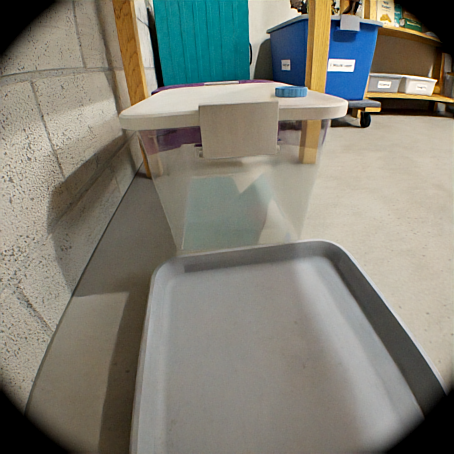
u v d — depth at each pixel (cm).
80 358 28.3
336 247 37.8
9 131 25.4
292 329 30.3
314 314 31.9
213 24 110.4
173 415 22.7
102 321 32.9
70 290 36.1
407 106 170.9
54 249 33.3
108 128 57.6
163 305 33.6
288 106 27.5
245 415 22.4
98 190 49.8
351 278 34.5
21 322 24.9
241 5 106.6
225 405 23.4
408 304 32.2
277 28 115.8
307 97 35.4
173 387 25.1
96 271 41.5
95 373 26.7
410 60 151.9
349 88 107.8
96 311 34.4
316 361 26.6
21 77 27.6
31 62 29.0
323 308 32.5
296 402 23.1
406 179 66.1
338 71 102.6
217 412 22.8
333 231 47.6
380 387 23.3
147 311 29.3
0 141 24.0
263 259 39.2
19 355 23.4
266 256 39.1
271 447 19.9
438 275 36.0
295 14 134.4
